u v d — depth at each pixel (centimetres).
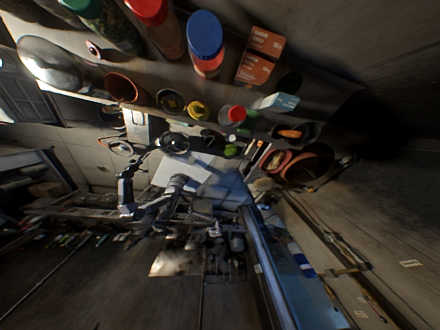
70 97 72.9
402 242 66.2
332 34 20.7
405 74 25.4
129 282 144.2
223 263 188.2
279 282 147.6
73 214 152.2
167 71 30.9
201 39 19.5
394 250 67.9
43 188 172.4
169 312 129.9
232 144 87.5
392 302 63.9
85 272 143.4
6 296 115.6
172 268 166.8
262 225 254.7
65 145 162.3
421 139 69.8
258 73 24.1
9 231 149.0
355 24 18.3
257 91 34.8
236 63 30.5
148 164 190.7
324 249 91.4
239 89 34.3
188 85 33.1
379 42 20.1
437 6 14.2
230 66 30.8
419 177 67.0
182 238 203.6
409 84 28.0
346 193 96.8
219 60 24.8
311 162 83.0
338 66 28.0
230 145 86.2
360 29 18.8
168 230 198.5
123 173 50.8
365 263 76.7
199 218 198.3
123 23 21.2
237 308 145.1
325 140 82.4
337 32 20.2
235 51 29.0
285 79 31.8
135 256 170.0
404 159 73.9
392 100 36.6
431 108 35.6
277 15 19.8
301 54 27.1
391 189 75.3
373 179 84.3
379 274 70.4
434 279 55.5
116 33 21.5
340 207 97.9
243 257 204.4
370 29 18.4
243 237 232.0
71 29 25.6
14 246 150.2
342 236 91.4
